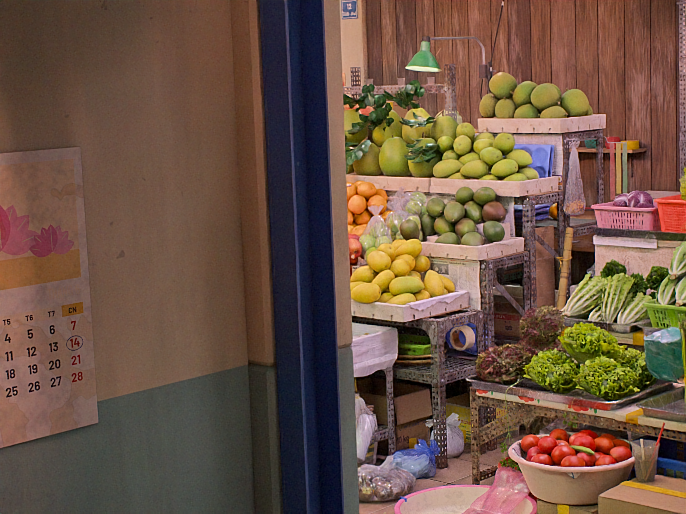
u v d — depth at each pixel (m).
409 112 6.814
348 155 6.774
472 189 6.349
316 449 2.257
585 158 8.287
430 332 5.814
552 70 8.369
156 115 2.048
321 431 2.250
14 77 1.868
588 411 5.066
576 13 8.200
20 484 1.919
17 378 1.897
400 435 6.113
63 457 1.969
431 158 6.520
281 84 2.096
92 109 1.964
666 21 7.797
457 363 6.029
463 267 6.084
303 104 2.181
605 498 4.646
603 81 8.132
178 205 2.090
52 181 1.917
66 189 1.934
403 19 9.130
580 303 5.692
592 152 8.247
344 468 2.325
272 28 2.094
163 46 2.048
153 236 2.059
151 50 2.033
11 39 1.860
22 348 1.900
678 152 7.850
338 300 2.286
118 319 2.023
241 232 2.187
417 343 6.181
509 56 8.576
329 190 2.167
